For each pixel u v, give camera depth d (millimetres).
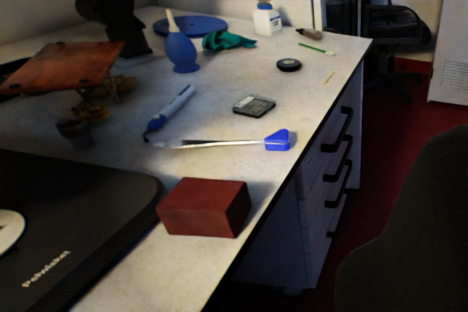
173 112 547
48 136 466
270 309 957
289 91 673
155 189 377
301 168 657
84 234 319
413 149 1728
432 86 2108
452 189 171
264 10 890
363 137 1756
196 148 488
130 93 586
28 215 328
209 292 317
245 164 474
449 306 149
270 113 595
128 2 642
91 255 303
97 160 441
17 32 695
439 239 170
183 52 651
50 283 278
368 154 1638
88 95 525
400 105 2117
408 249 210
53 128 482
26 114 500
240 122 559
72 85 446
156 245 350
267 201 422
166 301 305
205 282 325
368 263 298
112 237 321
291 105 628
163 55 720
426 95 2294
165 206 338
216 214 343
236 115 575
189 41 661
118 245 326
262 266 868
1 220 317
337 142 794
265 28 909
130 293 307
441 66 2023
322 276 1065
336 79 751
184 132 516
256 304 964
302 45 895
